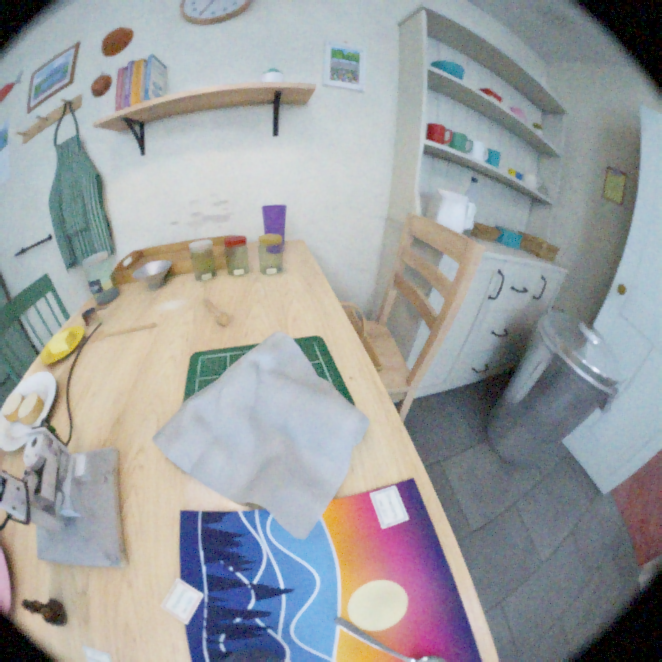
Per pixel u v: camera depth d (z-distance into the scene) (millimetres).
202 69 471
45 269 715
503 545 517
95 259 446
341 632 88
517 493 702
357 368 374
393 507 194
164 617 74
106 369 329
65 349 343
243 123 667
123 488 180
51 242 659
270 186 850
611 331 565
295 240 980
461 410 1168
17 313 386
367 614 102
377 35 450
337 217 982
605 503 387
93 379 305
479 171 886
